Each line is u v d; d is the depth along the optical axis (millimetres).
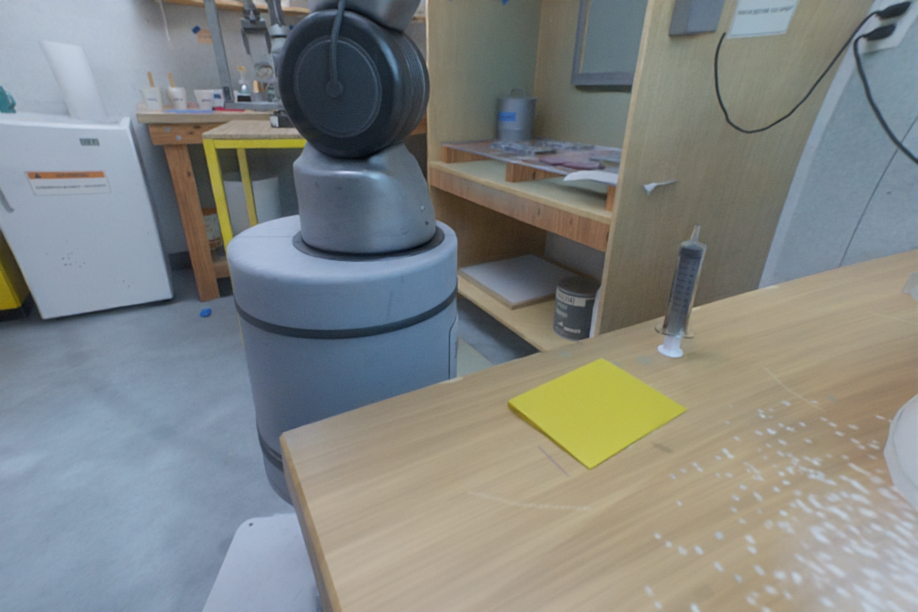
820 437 325
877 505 282
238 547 962
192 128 2227
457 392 360
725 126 1374
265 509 1340
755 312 484
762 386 372
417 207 583
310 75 510
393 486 280
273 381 588
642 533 254
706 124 1337
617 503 271
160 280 2441
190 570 1195
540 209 1574
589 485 282
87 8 2434
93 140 2143
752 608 226
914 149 1405
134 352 2090
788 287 539
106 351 2101
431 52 2038
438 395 357
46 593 1193
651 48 1160
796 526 264
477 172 1965
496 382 372
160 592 1156
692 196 1419
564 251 2590
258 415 655
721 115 1351
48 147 2097
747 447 313
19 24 2378
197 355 2061
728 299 511
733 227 1561
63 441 1613
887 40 1421
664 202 1374
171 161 2268
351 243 560
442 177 2119
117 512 1354
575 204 1470
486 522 258
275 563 930
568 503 270
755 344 428
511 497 273
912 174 1413
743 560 245
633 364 397
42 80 2448
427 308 578
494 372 385
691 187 1403
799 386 373
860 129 1471
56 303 2291
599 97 2004
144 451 1553
